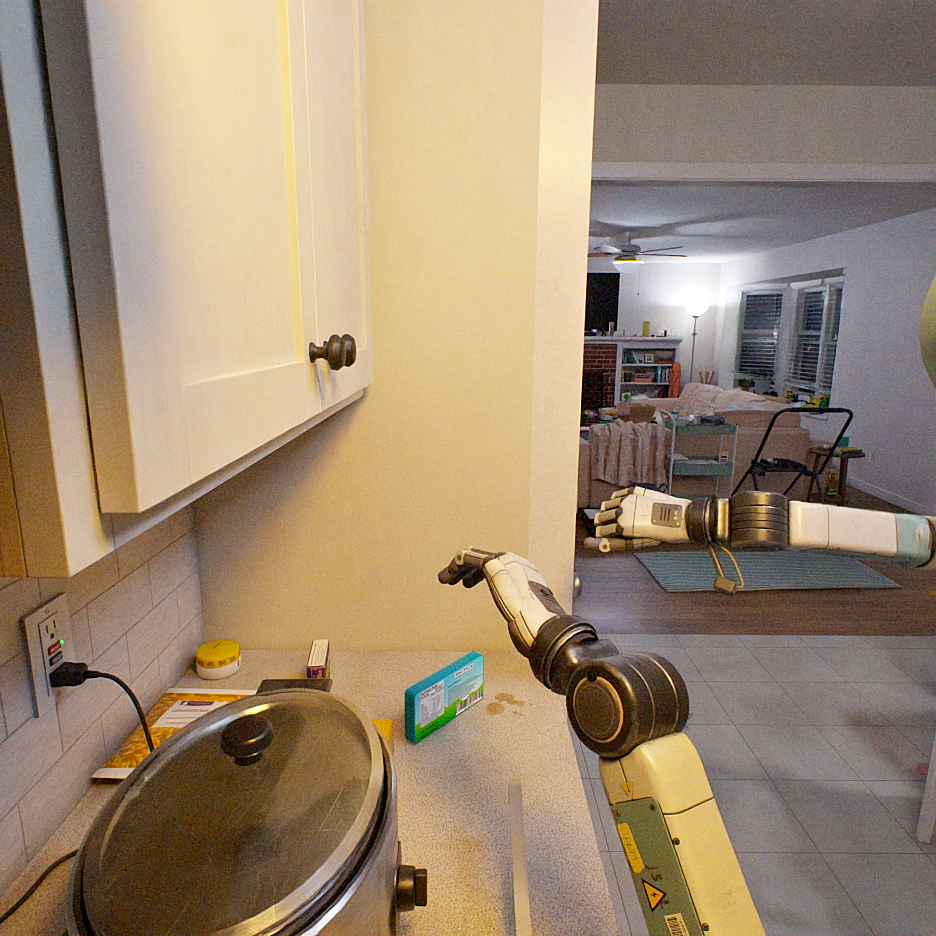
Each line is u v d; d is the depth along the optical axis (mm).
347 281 831
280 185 536
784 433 5179
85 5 251
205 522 1095
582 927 612
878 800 2050
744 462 5203
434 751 865
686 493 5221
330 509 1090
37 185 254
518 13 930
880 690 2678
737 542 831
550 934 605
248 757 527
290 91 539
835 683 2728
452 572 627
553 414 1055
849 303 6242
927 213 5185
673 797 434
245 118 451
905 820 1967
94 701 798
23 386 259
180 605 1035
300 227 569
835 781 2135
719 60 2346
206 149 385
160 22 327
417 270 1007
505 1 927
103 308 276
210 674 1030
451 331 1027
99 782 802
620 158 2639
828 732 2395
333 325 747
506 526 1096
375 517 1093
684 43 2209
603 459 5072
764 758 2247
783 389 8879
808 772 2177
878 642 3091
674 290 9525
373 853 492
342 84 790
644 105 2596
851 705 2569
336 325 764
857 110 2599
